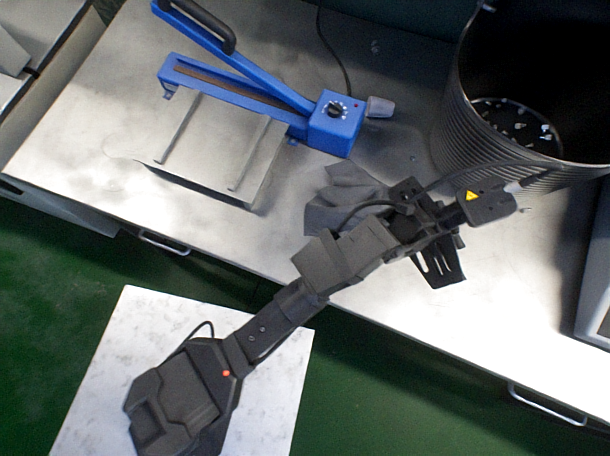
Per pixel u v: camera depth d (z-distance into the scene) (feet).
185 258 5.160
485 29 2.166
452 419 4.463
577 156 2.395
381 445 4.391
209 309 2.884
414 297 2.265
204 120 2.523
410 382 4.589
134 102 2.773
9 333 4.910
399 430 4.434
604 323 2.036
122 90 2.807
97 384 2.741
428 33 2.915
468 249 2.355
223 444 2.579
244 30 2.968
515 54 2.391
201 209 2.488
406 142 2.616
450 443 4.390
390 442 4.399
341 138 2.356
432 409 4.497
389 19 2.933
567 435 4.410
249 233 2.424
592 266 2.197
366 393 4.559
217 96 2.594
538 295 2.258
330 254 1.322
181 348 1.503
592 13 2.128
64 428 2.663
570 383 2.109
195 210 2.487
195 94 2.542
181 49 2.920
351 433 4.432
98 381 2.747
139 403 1.401
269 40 2.933
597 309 2.046
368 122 2.677
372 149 2.606
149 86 2.816
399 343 4.732
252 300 4.947
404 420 4.465
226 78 2.621
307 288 1.325
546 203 2.442
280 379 2.710
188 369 1.496
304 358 2.751
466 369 4.628
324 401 4.541
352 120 2.361
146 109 2.752
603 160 2.157
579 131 2.425
